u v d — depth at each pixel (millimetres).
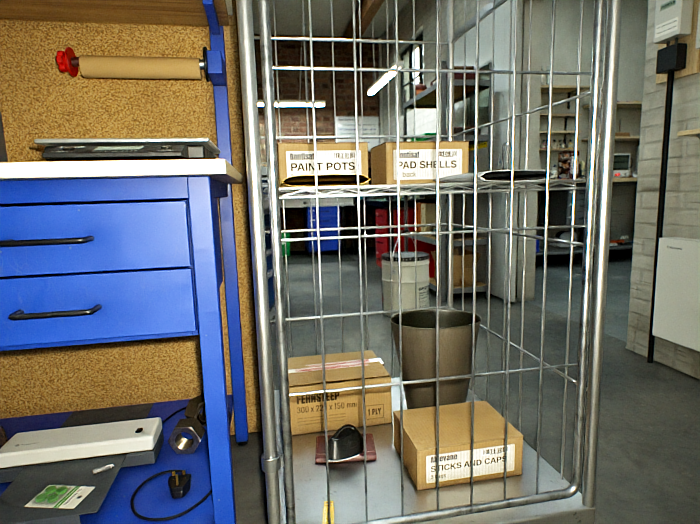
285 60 6330
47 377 1471
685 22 1869
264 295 772
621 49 5019
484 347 2423
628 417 1653
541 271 4536
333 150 1211
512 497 938
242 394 1516
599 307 897
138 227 822
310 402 1277
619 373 2039
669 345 2091
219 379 888
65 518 925
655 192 2121
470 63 3715
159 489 1056
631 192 5293
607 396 1821
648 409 1707
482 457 1050
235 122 1467
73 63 1199
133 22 1321
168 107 1425
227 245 1440
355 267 5108
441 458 1031
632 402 1765
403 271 2970
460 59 3891
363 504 991
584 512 958
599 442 1498
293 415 1273
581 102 5020
